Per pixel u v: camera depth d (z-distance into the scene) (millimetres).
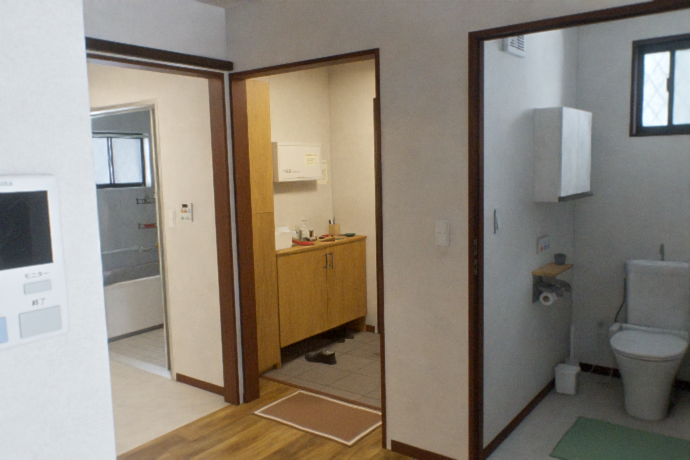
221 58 3344
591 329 3945
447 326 2694
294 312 4280
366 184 4937
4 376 644
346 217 5104
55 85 674
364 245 4978
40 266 646
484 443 2840
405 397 2880
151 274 6041
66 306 673
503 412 3031
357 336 4956
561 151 3123
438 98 2597
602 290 3874
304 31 3015
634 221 3711
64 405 701
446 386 2732
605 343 3899
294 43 3064
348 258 4797
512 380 3117
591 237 3880
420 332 2787
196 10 3185
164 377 4095
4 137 632
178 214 3816
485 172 2689
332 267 4564
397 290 2840
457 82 2534
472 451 2679
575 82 3810
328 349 4625
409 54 2661
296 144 4594
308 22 2993
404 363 2862
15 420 656
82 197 707
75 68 692
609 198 3786
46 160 670
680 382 3645
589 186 3623
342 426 3240
